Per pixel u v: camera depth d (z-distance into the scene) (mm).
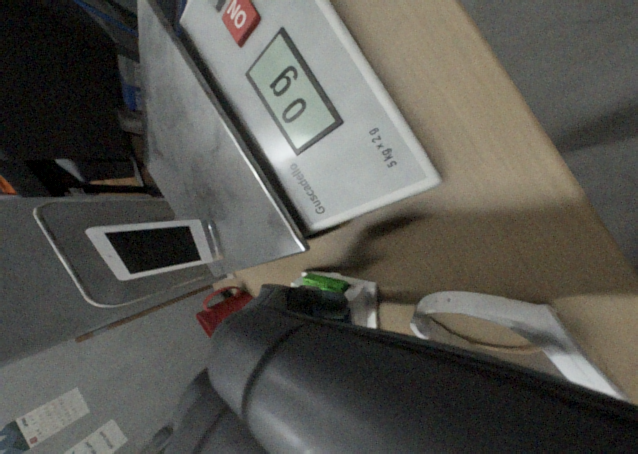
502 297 95
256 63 101
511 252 92
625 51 390
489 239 96
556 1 415
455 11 74
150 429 1031
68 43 166
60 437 843
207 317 282
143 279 268
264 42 98
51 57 168
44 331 194
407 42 86
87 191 914
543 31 439
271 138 112
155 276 279
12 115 192
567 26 418
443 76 83
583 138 461
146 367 1125
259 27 97
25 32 148
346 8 96
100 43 176
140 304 256
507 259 94
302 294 91
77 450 857
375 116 84
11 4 134
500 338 111
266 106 106
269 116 109
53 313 202
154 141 190
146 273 151
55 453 819
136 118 254
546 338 70
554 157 73
